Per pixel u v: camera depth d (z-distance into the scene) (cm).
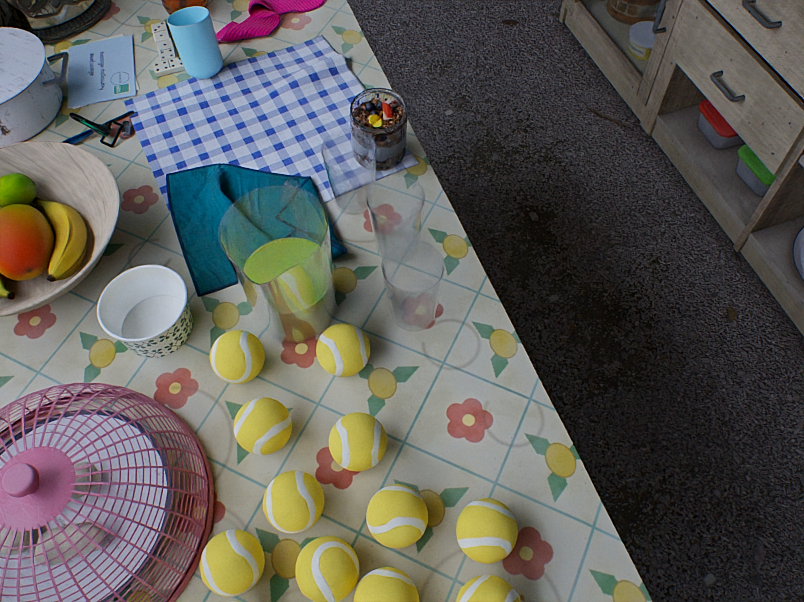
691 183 204.2
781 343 176.7
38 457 72.0
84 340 92.9
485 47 241.4
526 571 75.7
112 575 74.1
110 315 90.3
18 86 106.8
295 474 76.4
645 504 155.9
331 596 70.4
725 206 191.4
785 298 179.9
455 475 81.7
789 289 176.5
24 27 125.7
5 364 91.2
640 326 180.5
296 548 77.7
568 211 201.5
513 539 72.8
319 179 106.9
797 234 181.8
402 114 102.6
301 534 78.5
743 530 152.2
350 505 80.1
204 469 81.3
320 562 70.5
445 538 77.9
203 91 118.2
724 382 171.3
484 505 73.6
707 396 169.5
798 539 150.7
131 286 92.4
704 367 173.7
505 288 187.8
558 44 241.3
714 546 150.6
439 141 217.8
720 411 167.3
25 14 123.2
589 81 230.8
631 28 220.8
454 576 75.7
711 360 174.6
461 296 95.0
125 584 72.8
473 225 199.6
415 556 77.0
